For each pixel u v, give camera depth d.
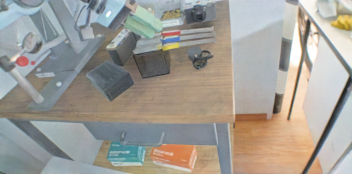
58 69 0.656
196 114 0.405
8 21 0.273
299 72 1.017
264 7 0.838
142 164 1.000
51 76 0.676
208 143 0.486
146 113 0.438
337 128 0.844
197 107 0.418
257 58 1.025
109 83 0.481
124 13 0.393
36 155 0.786
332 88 0.880
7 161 0.931
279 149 1.159
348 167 0.841
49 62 0.722
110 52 0.580
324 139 0.733
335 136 0.863
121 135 0.536
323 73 0.970
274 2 0.814
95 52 0.732
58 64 0.687
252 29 0.921
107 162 1.060
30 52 0.490
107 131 0.536
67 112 0.503
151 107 0.448
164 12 0.834
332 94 0.883
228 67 0.491
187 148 0.922
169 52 0.605
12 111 0.570
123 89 0.507
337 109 0.618
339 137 0.828
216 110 0.401
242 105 1.287
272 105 1.240
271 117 1.319
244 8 0.859
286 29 0.927
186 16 0.699
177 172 0.936
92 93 0.540
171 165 0.938
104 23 0.429
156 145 0.463
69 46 0.790
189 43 0.599
